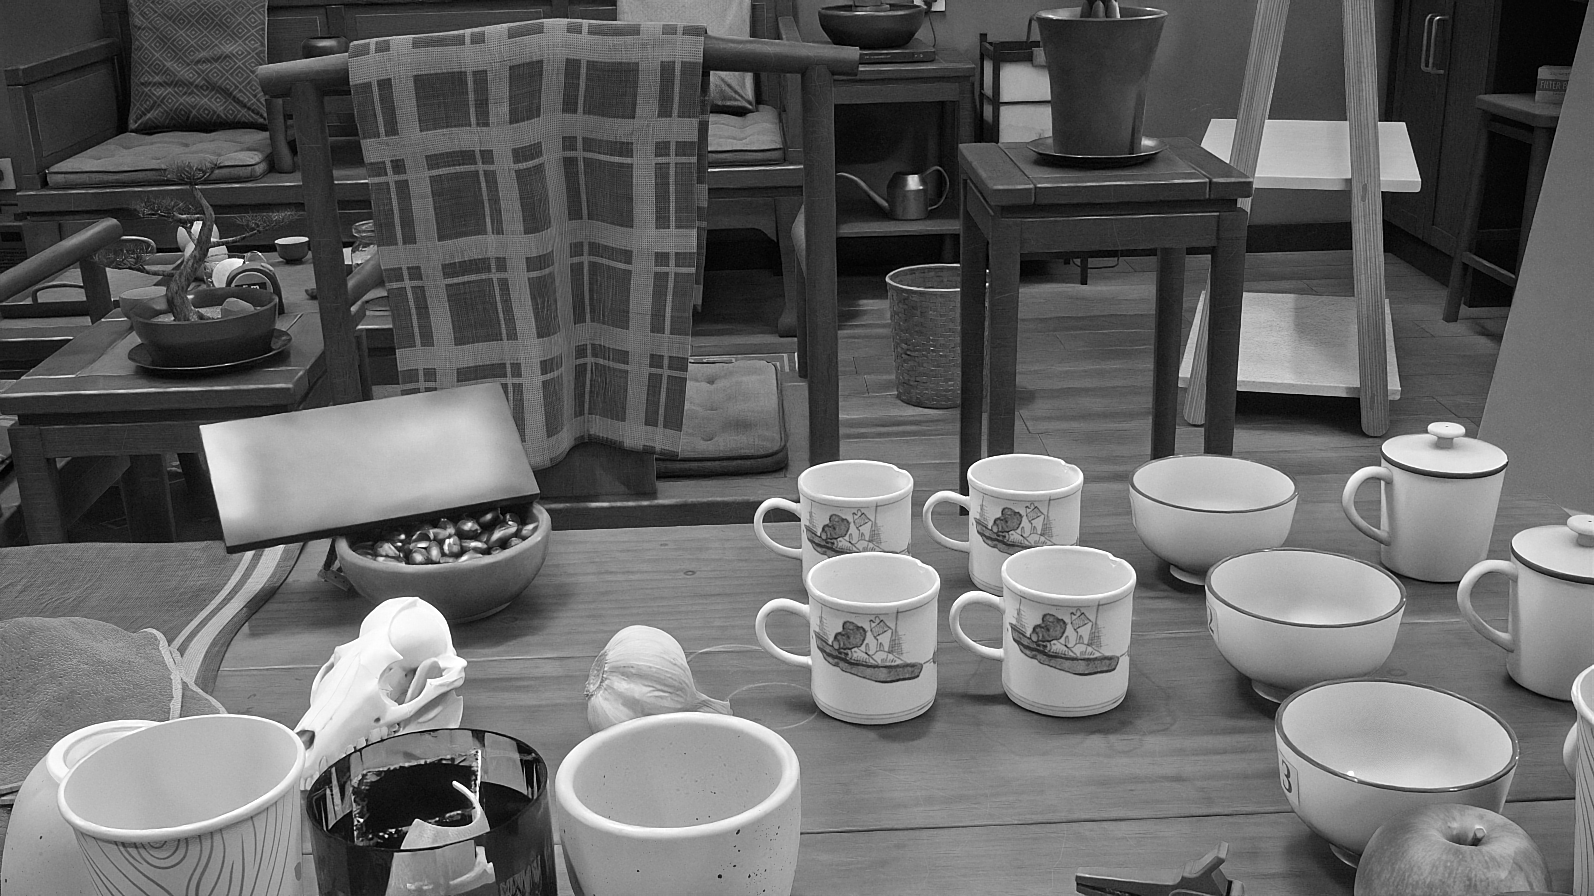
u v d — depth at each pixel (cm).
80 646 82.1
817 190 187.6
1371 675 80.5
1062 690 80.6
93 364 202.8
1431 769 71.8
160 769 60.0
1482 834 58.8
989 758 77.8
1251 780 75.4
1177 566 94.9
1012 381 197.6
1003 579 81.4
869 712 80.7
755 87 469.6
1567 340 256.4
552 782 76.8
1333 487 314.8
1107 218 191.8
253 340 198.3
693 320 440.0
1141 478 98.1
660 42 180.0
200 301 208.0
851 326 430.6
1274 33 319.6
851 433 351.1
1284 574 86.4
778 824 60.1
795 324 420.1
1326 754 72.7
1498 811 66.1
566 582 98.0
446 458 97.3
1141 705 82.3
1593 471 257.2
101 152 420.2
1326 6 474.0
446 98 180.9
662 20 450.9
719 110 454.1
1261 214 493.6
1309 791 66.8
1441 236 448.1
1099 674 80.5
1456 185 438.7
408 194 184.1
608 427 196.9
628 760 65.6
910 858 70.3
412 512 94.3
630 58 180.0
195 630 92.7
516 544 93.1
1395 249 488.4
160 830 53.1
